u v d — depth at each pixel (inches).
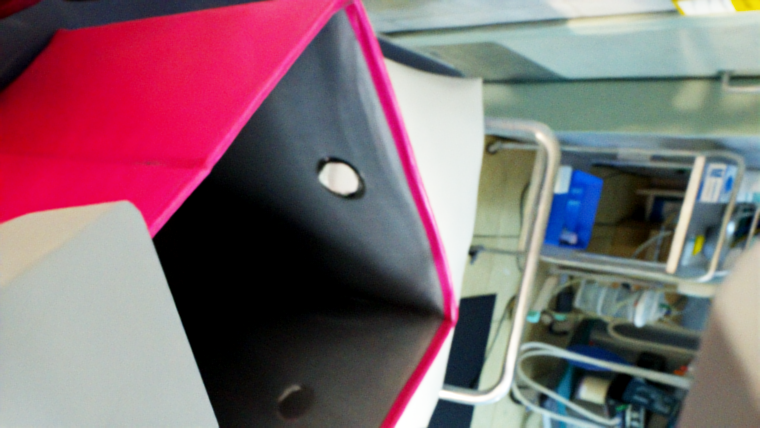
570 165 114.67
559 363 147.28
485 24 43.43
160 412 2.86
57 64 18.10
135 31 17.22
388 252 20.36
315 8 13.36
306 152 18.51
